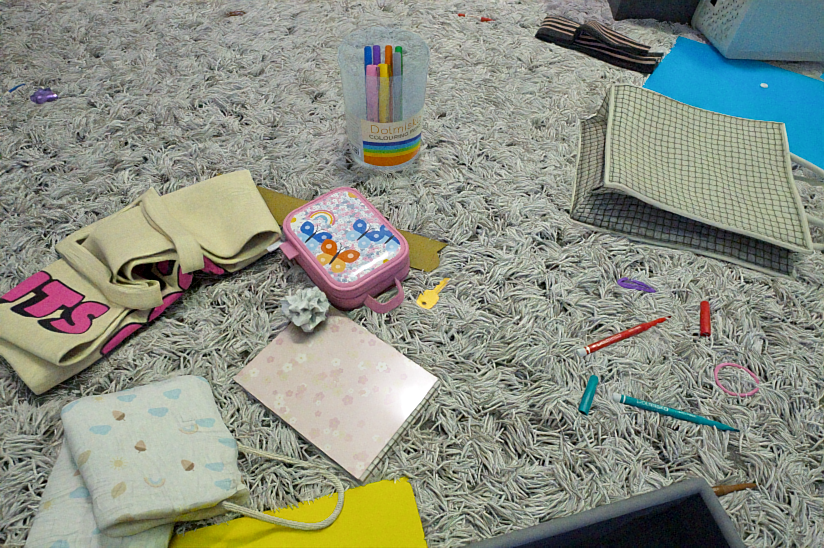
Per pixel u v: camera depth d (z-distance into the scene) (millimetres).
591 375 593
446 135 825
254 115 837
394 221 718
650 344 620
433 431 556
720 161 758
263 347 601
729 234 715
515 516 503
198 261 600
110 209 716
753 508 519
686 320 645
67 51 927
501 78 915
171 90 874
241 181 710
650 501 205
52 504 475
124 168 769
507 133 830
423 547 488
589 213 727
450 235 707
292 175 763
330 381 575
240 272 671
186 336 608
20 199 718
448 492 515
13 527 486
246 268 675
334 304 633
